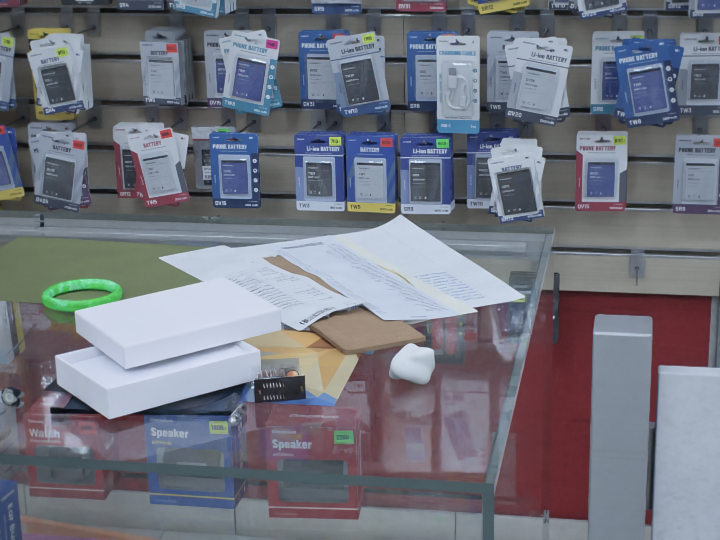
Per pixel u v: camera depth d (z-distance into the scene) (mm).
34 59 2595
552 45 2433
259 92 2594
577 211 2709
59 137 2637
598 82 2533
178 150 2666
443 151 2571
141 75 2784
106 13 2760
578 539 2910
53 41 2586
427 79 2584
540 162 2502
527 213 2525
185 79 2684
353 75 2554
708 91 2504
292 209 2808
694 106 2518
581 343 2803
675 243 2694
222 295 1257
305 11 2705
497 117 2682
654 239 2699
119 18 2759
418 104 2606
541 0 2609
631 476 1310
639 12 2598
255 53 2578
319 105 2639
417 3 2554
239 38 2576
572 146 2676
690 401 1297
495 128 2632
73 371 1164
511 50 2458
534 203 2513
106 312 1225
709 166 2539
